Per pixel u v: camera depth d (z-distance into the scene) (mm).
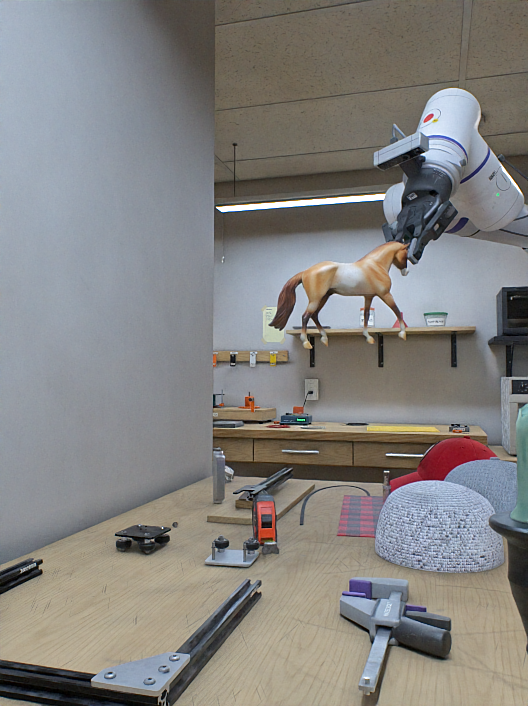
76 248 1073
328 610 688
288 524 1095
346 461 2807
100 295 1148
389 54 2217
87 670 545
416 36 2100
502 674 540
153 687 467
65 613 677
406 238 998
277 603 709
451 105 1055
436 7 1936
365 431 2814
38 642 603
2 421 887
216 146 3099
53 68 1013
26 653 578
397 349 3342
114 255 1199
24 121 940
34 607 694
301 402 3477
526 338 2830
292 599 722
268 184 3583
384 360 3359
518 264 3190
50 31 1006
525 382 2713
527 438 343
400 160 990
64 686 483
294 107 2652
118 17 1222
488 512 864
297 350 3495
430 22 2017
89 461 1107
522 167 3204
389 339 3356
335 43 2145
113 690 472
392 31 2070
